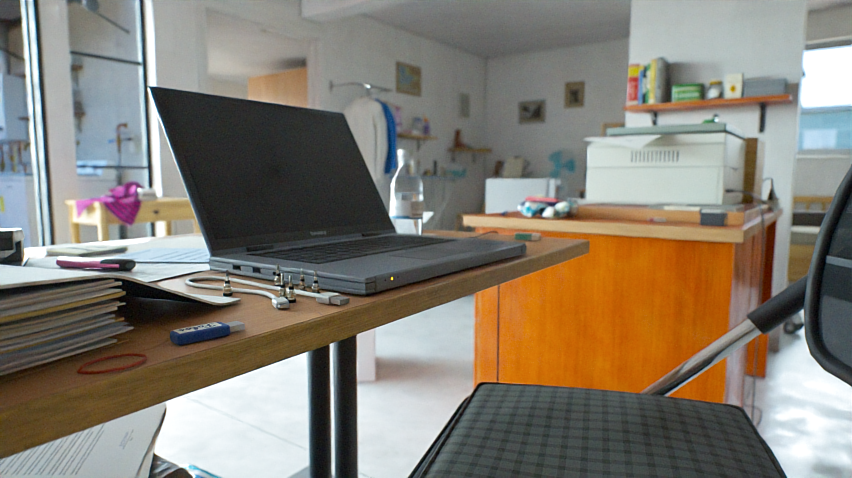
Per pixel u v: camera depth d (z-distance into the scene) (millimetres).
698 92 2714
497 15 5093
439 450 611
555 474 553
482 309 1695
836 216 674
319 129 917
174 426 1885
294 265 589
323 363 971
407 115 5707
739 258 1376
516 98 6686
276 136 831
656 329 1391
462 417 699
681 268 1344
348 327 473
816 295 672
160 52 3595
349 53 4975
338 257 644
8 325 306
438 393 2185
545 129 6498
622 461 569
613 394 742
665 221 1462
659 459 568
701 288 1321
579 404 706
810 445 1770
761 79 2541
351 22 4968
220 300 486
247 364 386
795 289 715
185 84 3748
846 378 586
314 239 792
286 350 416
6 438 268
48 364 326
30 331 321
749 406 2073
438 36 5853
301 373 2403
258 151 789
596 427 641
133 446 753
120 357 345
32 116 3114
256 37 5927
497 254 735
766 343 2338
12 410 269
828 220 679
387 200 5541
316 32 4630
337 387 938
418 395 2164
